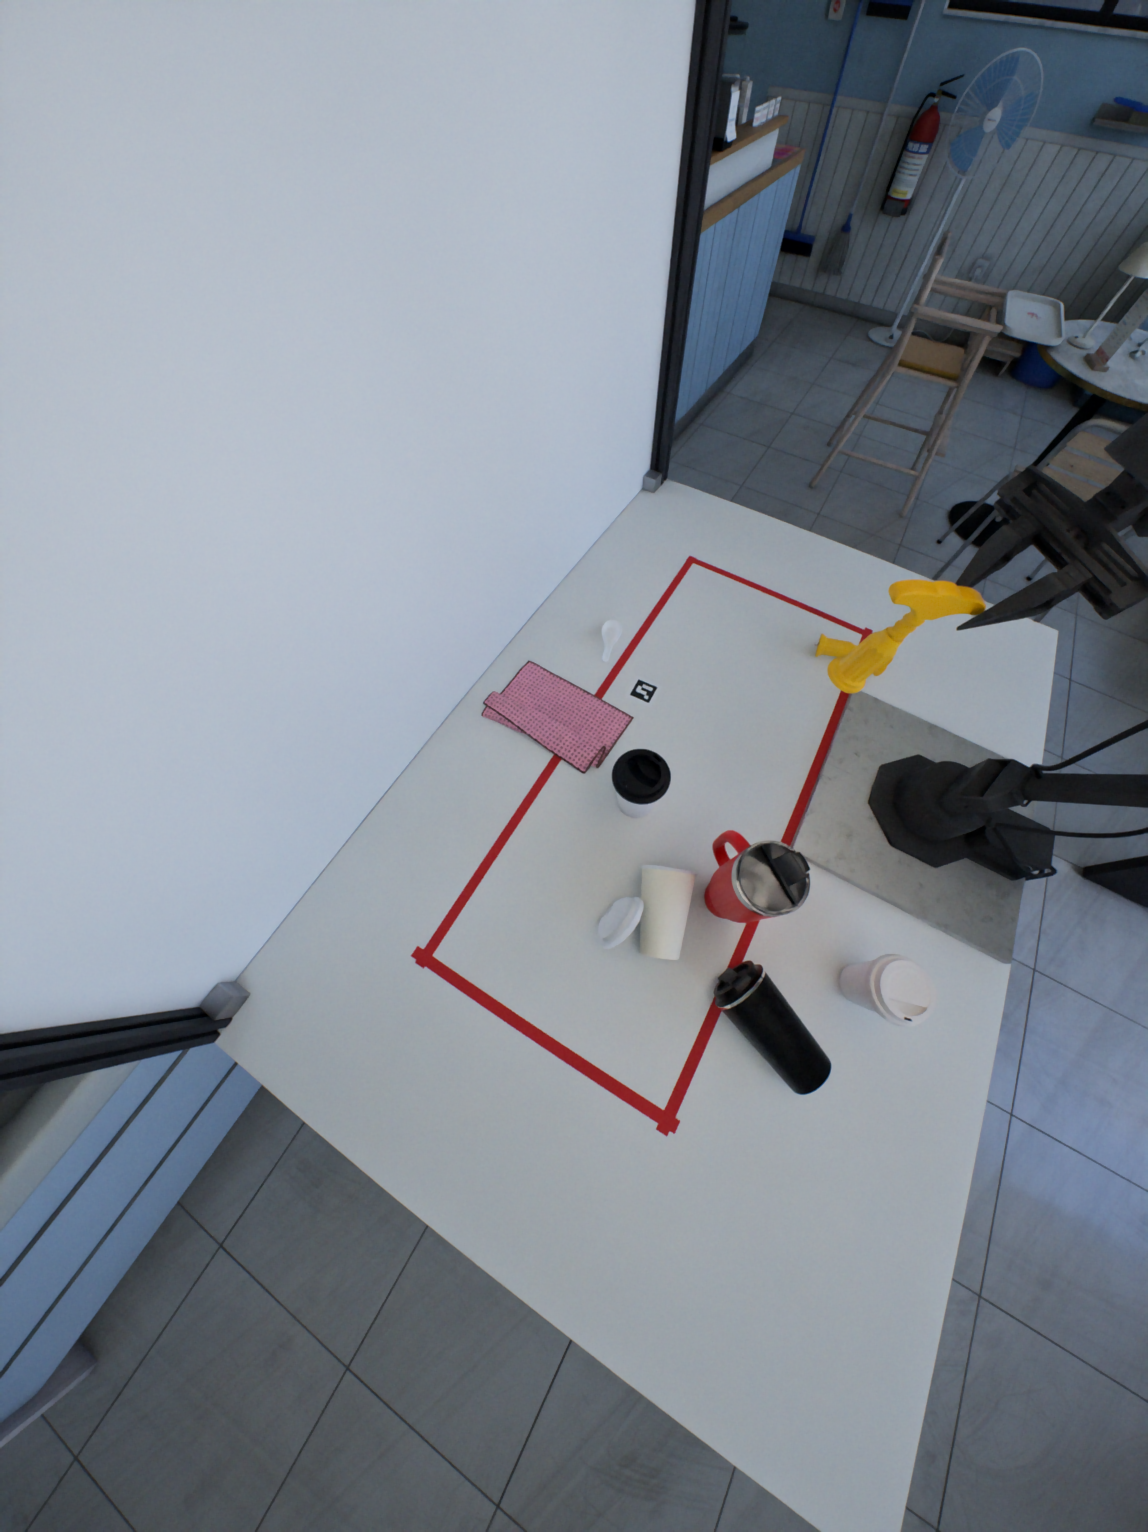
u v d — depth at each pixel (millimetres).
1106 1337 983
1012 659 928
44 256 233
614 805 778
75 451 278
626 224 626
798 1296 510
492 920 695
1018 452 2522
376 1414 925
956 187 2427
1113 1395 941
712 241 1790
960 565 2094
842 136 2602
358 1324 987
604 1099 596
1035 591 355
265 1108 1166
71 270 243
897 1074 610
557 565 949
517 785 792
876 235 2863
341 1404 930
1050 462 1405
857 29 2287
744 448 2466
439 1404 934
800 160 2137
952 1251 527
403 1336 981
